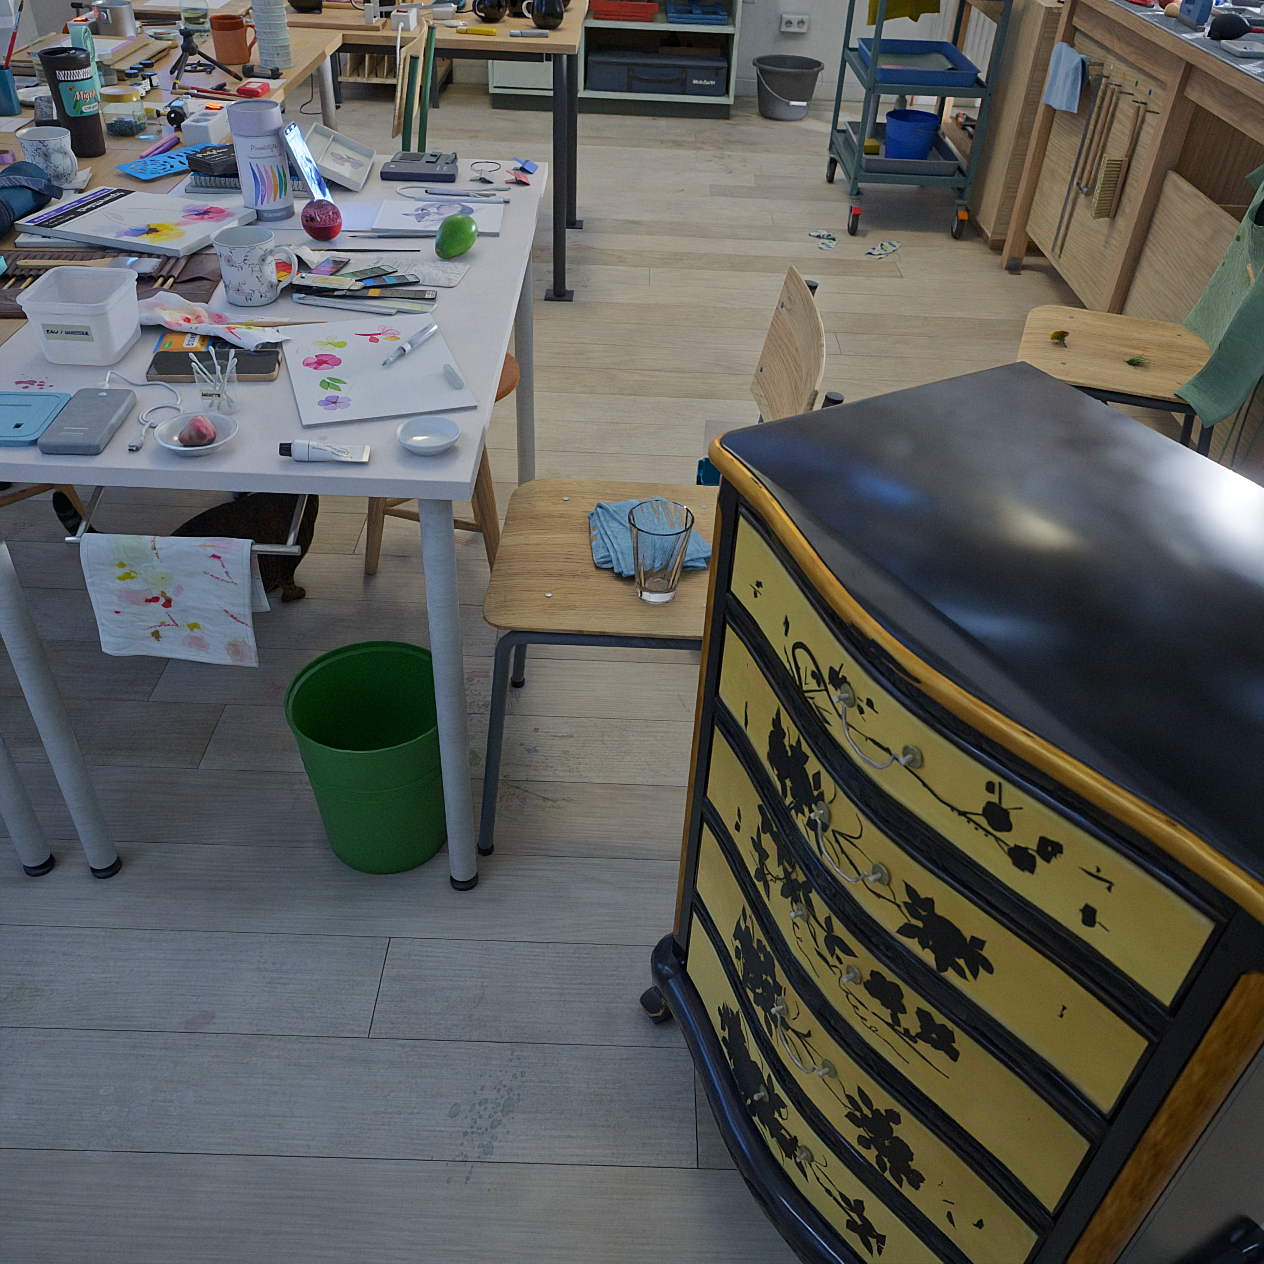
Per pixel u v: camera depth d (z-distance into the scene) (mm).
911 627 810
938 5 4372
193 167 1957
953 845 834
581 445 2860
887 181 4138
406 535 2502
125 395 1348
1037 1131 884
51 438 1259
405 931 1668
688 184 4648
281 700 2057
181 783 1885
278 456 1281
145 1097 1450
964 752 787
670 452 2851
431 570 1366
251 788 1882
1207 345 2371
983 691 757
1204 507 961
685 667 2179
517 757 1965
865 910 949
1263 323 2028
